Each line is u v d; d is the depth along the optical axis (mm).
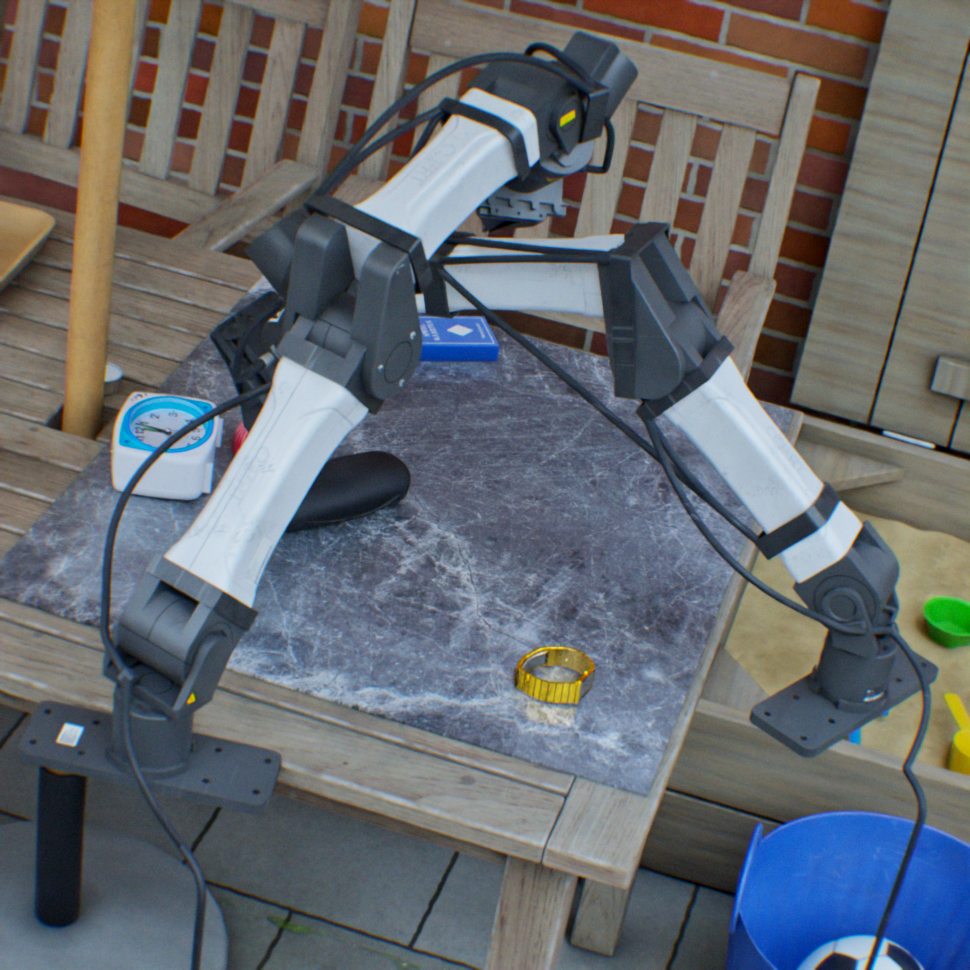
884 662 1907
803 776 2708
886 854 2643
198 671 1667
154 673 1713
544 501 2153
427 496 2129
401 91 2924
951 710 2912
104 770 1711
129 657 1717
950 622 3162
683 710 1910
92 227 2032
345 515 2054
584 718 1876
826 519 1863
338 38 2883
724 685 2805
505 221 1996
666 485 2213
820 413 3531
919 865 2637
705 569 2096
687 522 2161
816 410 3531
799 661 3039
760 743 2702
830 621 1863
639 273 1817
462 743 1828
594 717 1879
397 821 1853
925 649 3111
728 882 2820
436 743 1822
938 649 3113
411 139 3500
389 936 2676
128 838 2677
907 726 2942
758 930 2630
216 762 1741
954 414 3314
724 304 2782
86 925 2503
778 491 1866
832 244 3264
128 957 2483
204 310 2377
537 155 1782
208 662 1674
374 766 1784
